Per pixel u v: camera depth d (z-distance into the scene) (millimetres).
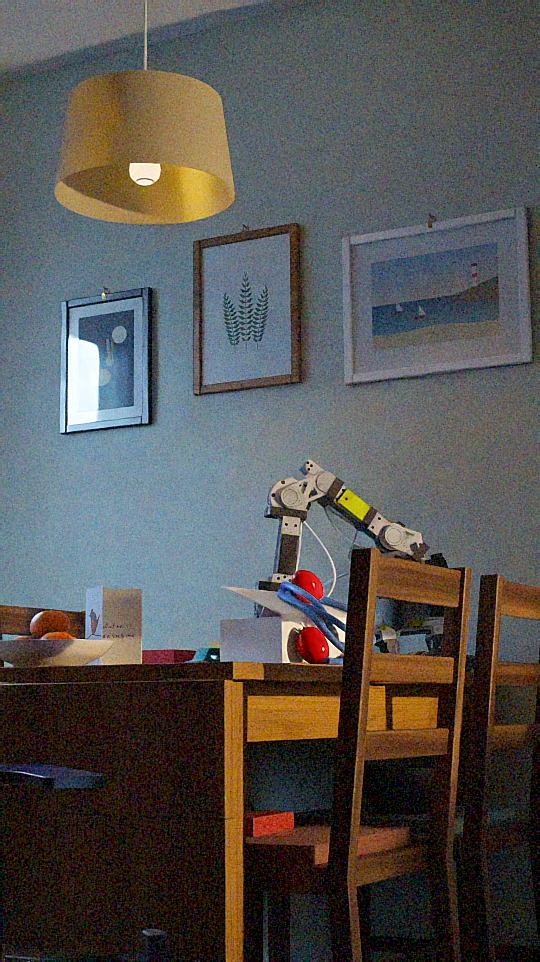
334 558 3496
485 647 2711
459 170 3469
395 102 3573
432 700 2985
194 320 3749
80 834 2253
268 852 2278
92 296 3914
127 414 3823
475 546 3331
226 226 3760
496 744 2761
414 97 3550
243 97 3786
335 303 3582
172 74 2771
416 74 3556
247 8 3753
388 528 3162
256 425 3644
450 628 2572
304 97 3698
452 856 2546
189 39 3891
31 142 4104
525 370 3328
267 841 2318
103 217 3021
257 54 3782
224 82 3820
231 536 3638
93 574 3819
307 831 2499
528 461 3297
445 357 3417
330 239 3611
